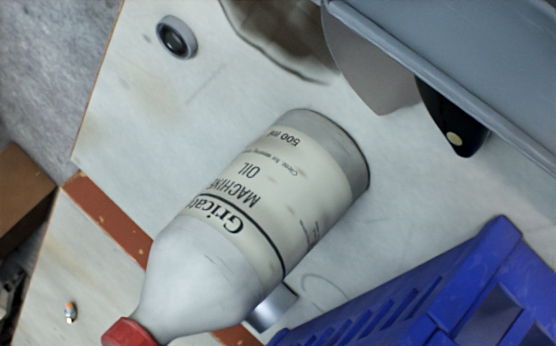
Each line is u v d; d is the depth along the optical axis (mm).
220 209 555
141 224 909
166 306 540
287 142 584
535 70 408
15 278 4404
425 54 402
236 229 549
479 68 403
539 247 547
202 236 545
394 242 644
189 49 636
